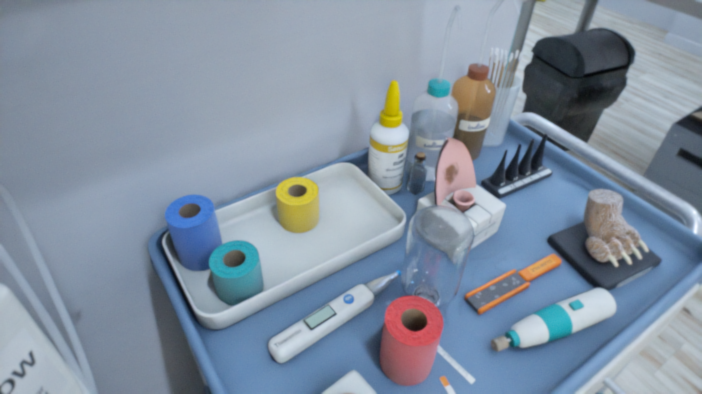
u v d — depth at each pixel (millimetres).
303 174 662
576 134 2146
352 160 698
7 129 446
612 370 524
